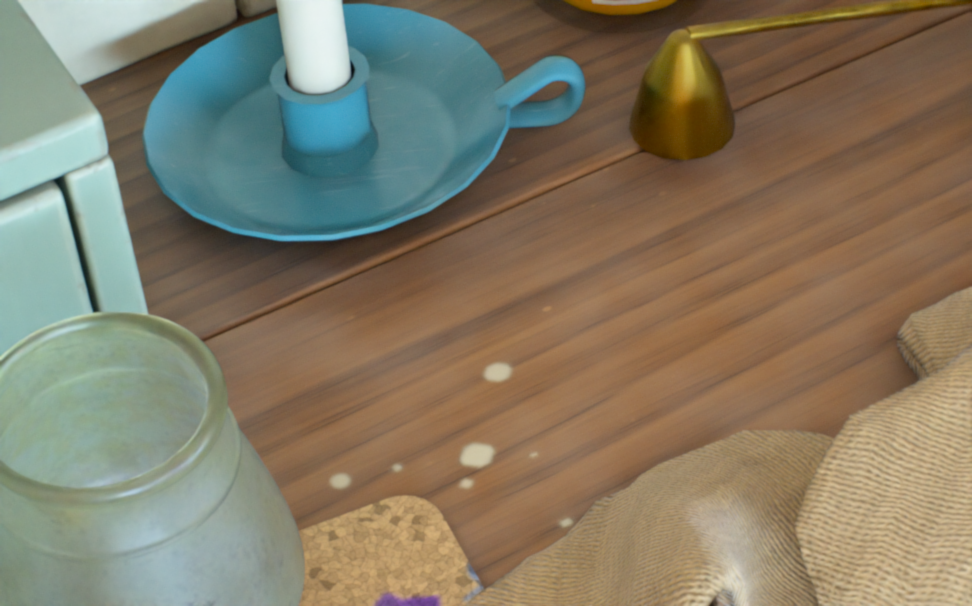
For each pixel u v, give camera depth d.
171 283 0.732
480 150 0.747
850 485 0.606
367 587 0.632
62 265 0.625
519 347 0.701
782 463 0.647
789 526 0.631
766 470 0.643
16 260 0.616
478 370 0.695
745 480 0.636
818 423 0.670
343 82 0.742
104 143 0.611
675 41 0.742
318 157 0.753
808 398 0.678
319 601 0.630
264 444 0.679
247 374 0.701
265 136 0.774
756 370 0.687
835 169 0.750
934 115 0.767
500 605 0.614
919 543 0.597
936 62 0.787
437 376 0.695
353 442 0.677
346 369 0.699
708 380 0.686
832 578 0.599
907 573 0.594
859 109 0.772
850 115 0.770
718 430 0.671
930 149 0.754
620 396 0.683
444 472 0.666
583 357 0.696
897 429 0.612
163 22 0.811
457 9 0.827
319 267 0.733
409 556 0.639
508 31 0.815
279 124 0.778
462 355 0.700
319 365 0.701
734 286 0.714
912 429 0.612
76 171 0.612
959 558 0.593
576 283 0.720
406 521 0.648
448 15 0.824
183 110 0.776
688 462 0.647
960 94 0.774
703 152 0.757
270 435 0.682
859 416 0.616
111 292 0.643
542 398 0.685
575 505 0.654
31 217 0.609
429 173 0.755
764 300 0.709
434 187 0.749
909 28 0.802
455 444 0.674
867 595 0.596
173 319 0.720
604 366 0.693
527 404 0.684
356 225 0.739
